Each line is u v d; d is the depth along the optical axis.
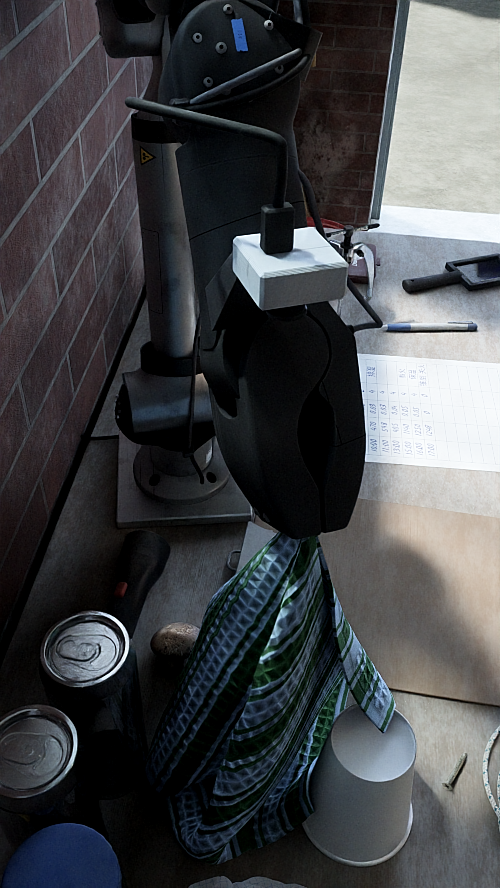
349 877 0.599
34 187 0.719
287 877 0.598
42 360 0.788
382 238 1.304
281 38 0.401
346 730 0.572
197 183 0.416
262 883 0.585
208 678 0.571
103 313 0.992
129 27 0.601
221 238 0.415
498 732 0.682
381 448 0.941
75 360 0.896
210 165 0.410
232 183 0.408
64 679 0.524
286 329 0.411
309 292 0.310
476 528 0.850
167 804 0.626
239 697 0.563
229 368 0.418
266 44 0.398
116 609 0.730
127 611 0.731
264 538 0.822
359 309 1.153
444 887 0.595
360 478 0.435
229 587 0.554
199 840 0.570
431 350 1.085
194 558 0.818
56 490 0.874
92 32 0.835
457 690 0.711
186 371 0.778
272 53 0.400
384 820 0.572
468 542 0.836
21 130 0.676
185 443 0.821
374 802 0.554
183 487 0.849
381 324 0.479
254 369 0.408
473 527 0.851
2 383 0.692
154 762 0.617
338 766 0.552
